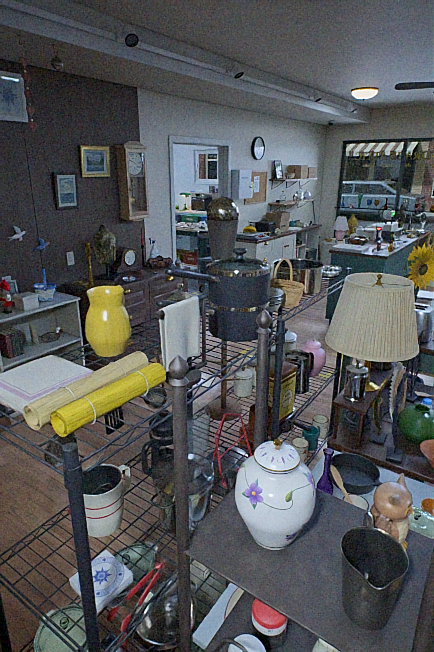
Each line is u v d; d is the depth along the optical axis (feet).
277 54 12.313
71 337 12.014
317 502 2.255
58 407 2.749
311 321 17.741
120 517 3.960
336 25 9.809
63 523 7.694
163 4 8.581
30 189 11.099
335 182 25.982
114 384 2.921
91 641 2.830
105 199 13.115
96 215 12.956
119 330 3.705
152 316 13.582
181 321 3.199
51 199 11.637
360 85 17.004
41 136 11.070
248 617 2.627
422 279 6.189
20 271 11.310
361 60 13.019
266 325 2.195
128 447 9.748
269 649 2.458
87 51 9.179
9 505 8.100
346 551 1.720
